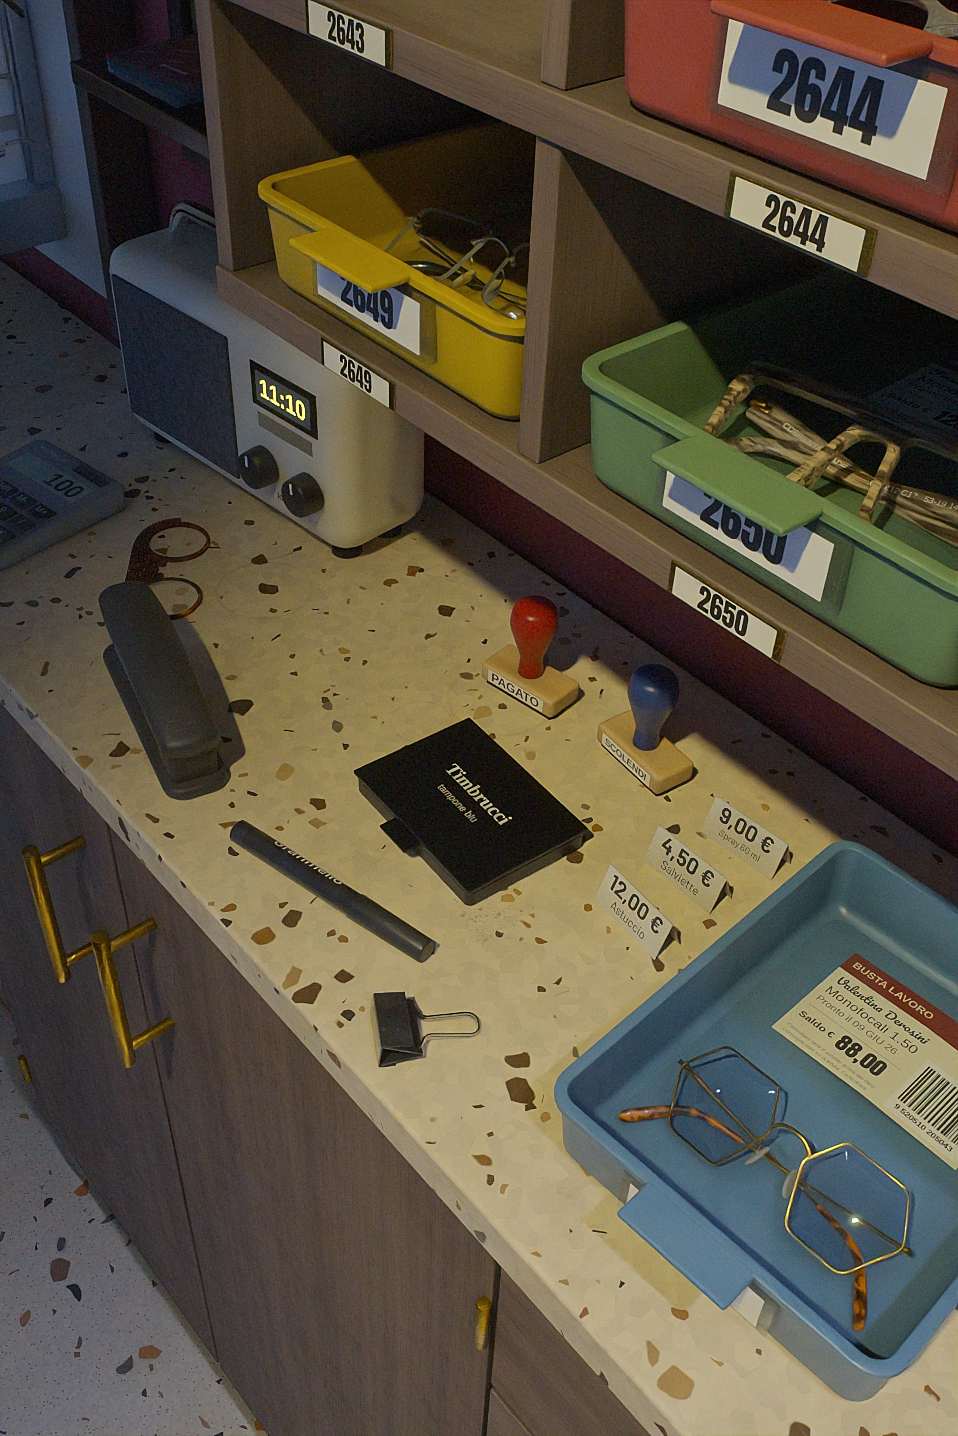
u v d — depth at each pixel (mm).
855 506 510
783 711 854
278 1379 1178
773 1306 558
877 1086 665
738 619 476
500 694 877
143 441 1087
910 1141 646
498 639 918
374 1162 742
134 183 1171
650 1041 660
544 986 710
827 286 566
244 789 807
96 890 958
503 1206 619
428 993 704
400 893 753
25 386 1305
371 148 661
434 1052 678
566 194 465
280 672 886
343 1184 801
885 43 336
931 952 717
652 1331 580
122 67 925
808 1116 654
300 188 623
